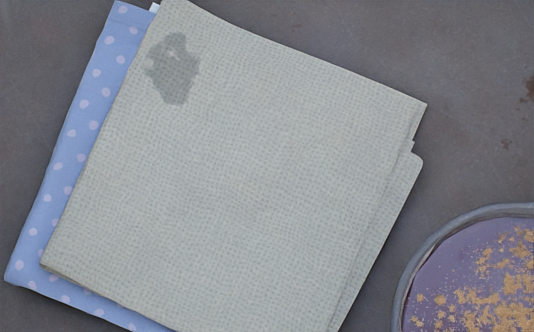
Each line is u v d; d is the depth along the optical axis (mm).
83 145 698
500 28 713
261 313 674
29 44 726
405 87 709
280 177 689
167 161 694
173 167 694
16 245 685
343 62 714
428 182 698
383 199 689
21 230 705
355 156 691
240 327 671
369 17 718
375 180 689
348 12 720
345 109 697
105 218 684
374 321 684
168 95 700
